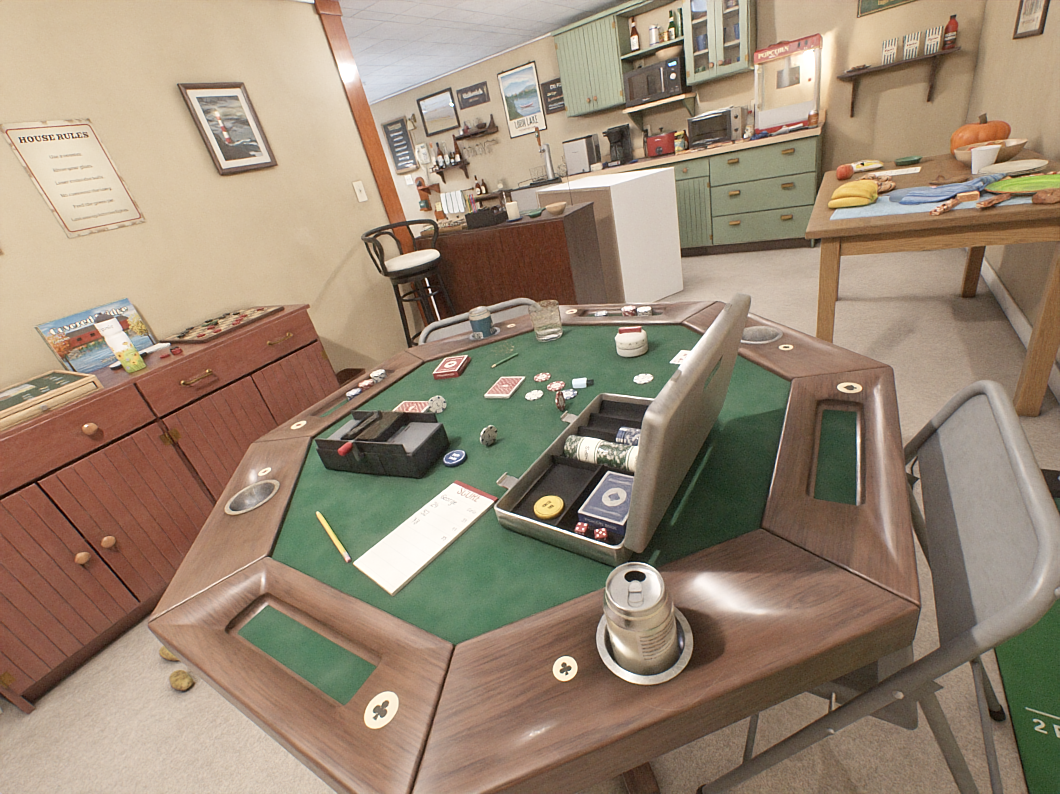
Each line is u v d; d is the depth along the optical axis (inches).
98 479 62.20
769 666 16.89
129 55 77.32
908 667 21.64
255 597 25.45
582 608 20.59
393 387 48.52
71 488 60.03
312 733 18.27
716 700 16.54
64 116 71.42
